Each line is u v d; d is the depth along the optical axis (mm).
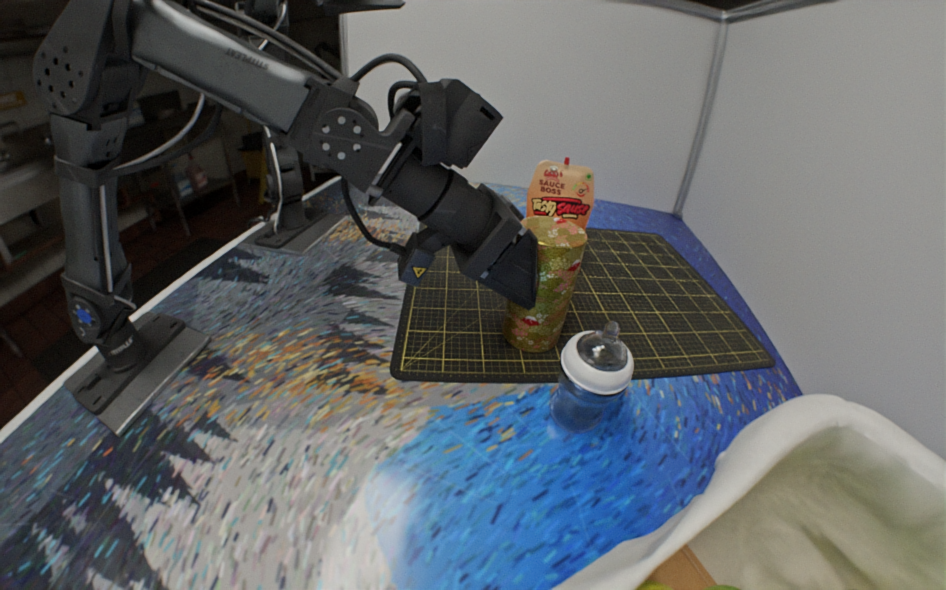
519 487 276
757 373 371
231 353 400
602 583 90
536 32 724
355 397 359
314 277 556
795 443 103
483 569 215
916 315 177
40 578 132
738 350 409
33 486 192
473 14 735
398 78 882
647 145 802
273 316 468
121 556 174
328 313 479
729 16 516
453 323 465
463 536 239
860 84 238
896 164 202
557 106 820
